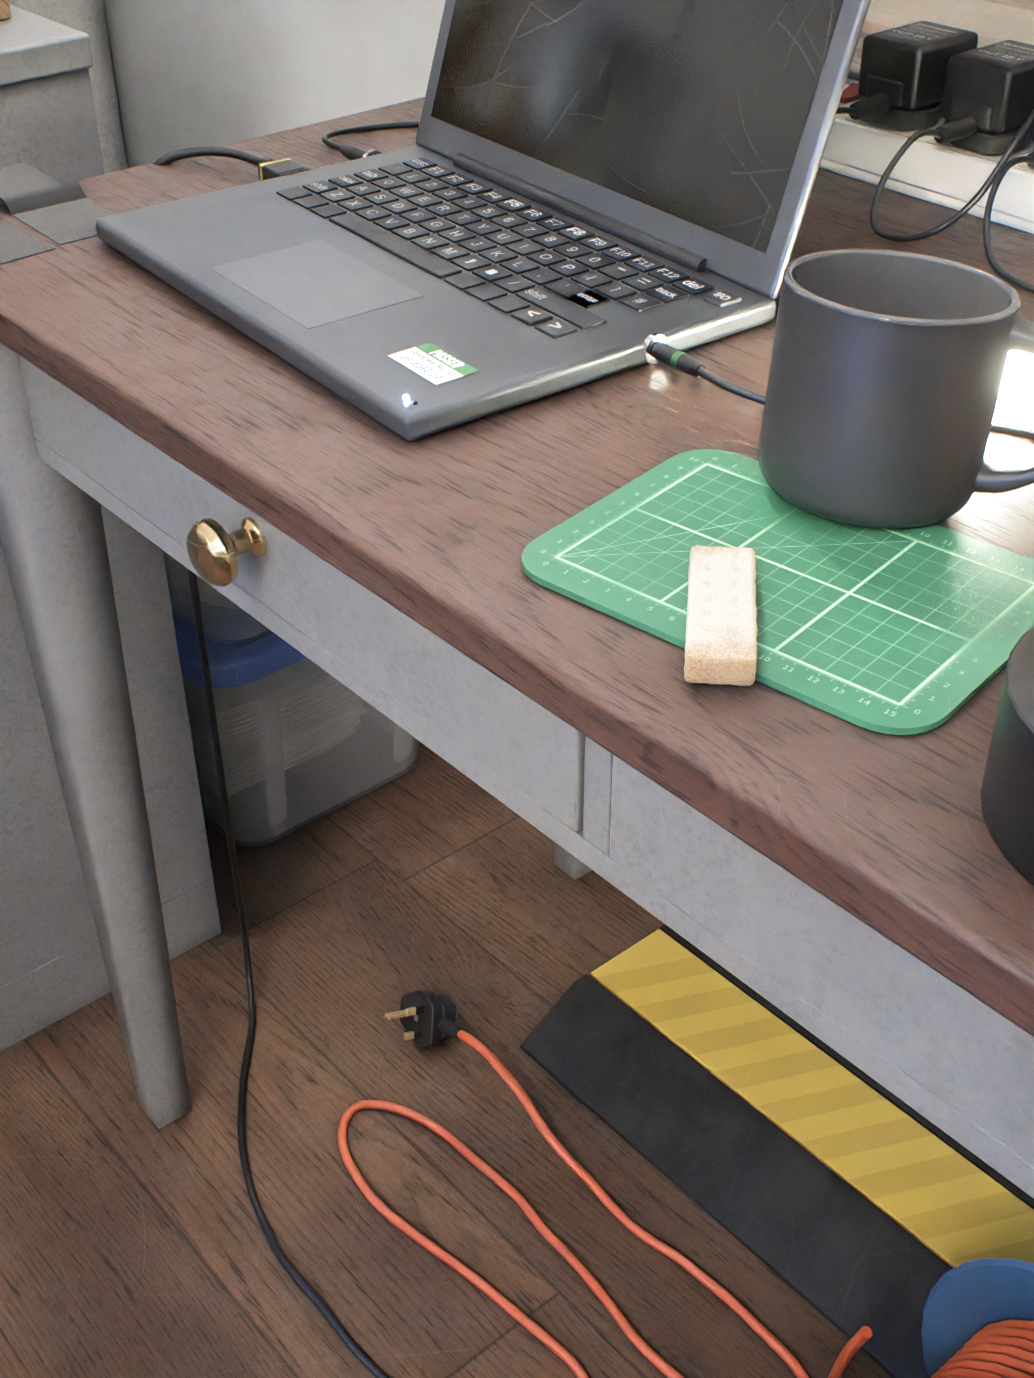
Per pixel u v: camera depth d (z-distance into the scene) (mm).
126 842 1188
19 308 844
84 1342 1201
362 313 796
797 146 784
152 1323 1213
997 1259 959
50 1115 1374
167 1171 1326
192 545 785
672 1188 1307
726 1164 1299
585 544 636
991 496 670
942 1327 1024
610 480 685
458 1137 1351
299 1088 1395
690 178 839
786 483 642
